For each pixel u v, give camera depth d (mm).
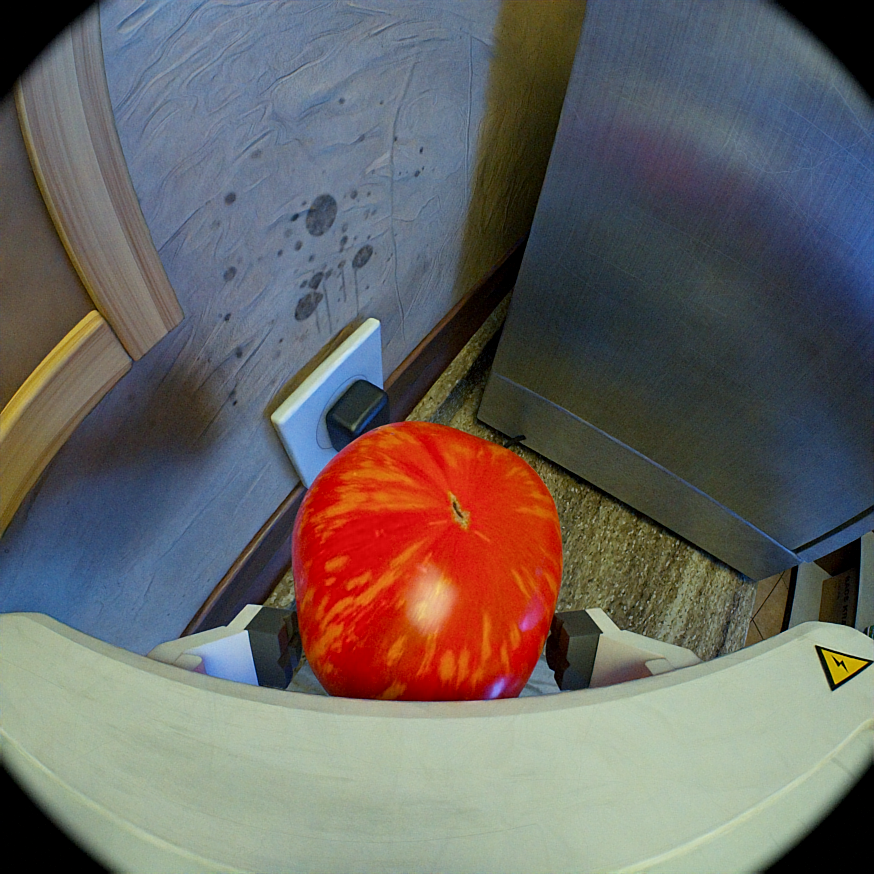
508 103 224
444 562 82
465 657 75
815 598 1100
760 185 137
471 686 74
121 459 116
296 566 98
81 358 68
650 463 351
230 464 183
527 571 88
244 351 155
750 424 251
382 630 76
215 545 200
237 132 91
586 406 348
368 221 182
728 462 290
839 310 147
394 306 258
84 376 71
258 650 86
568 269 259
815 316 163
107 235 60
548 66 233
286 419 185
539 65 221
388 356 292
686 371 260
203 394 145
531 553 91
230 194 105
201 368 137
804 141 99
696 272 203
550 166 208
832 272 137
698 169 156
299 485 258
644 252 216
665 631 362
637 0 93
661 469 348
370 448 104
